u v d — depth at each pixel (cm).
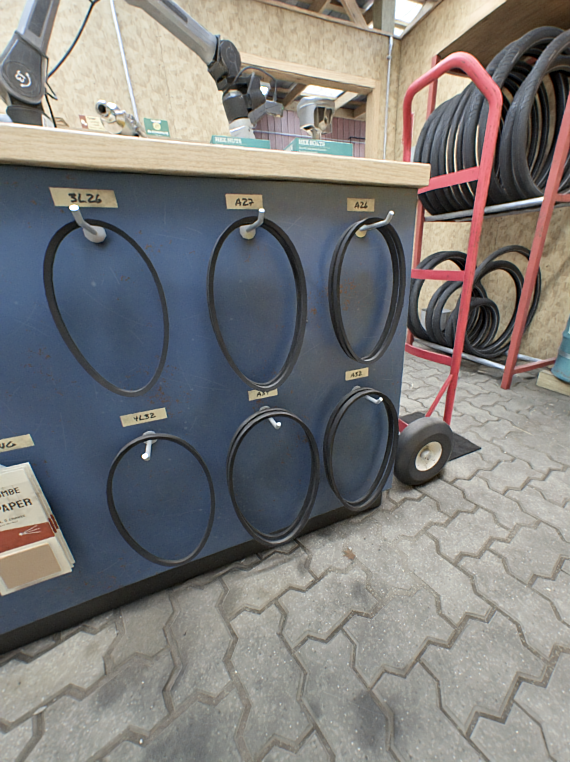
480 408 154.8
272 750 50.3
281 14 224.3
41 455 52.4
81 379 50.9
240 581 76.2
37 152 39.2
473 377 191.5
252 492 73.0
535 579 74.3
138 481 60.9
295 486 77.8
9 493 49.0
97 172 43.1
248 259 55.0
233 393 62.6
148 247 48.4
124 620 68.9
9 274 43.1
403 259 62.0
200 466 65.2
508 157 142.4
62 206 42.9
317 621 67.1
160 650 63.4
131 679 59.4
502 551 80.9
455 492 101.4
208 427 62.9
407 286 70.6
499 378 190.2
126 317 50.5
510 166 144.5
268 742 51.3
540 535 85.1
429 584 73.7
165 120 218.1
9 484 48.6
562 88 160.7
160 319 52.6
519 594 70.9
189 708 55.2
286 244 52.6
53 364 48.7
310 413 71.9
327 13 362.7
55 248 42.1
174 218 48.5
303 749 50.2
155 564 69.1
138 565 67.5
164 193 46.9
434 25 232.2
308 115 70.0
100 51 195.4
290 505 79.3
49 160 39.8
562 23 154.9
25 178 40.6
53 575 56.5
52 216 42.8
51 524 54.2
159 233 48.4
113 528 62.2
